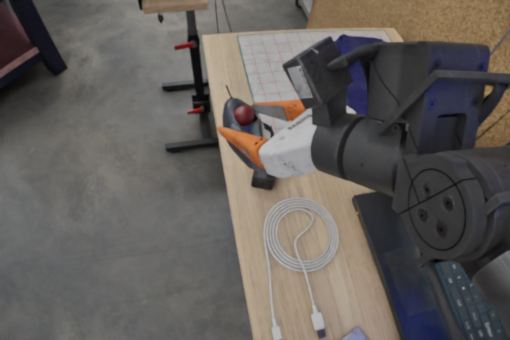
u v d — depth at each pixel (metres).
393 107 0.189
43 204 1.230
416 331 0.415
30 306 1.025
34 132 1.404
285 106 0.351
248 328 1.081
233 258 1.203
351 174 0.235
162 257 1.178
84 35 1.787
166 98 1.582
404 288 0.445
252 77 0.661
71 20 1.856
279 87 0.653
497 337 0.415
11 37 1.430
